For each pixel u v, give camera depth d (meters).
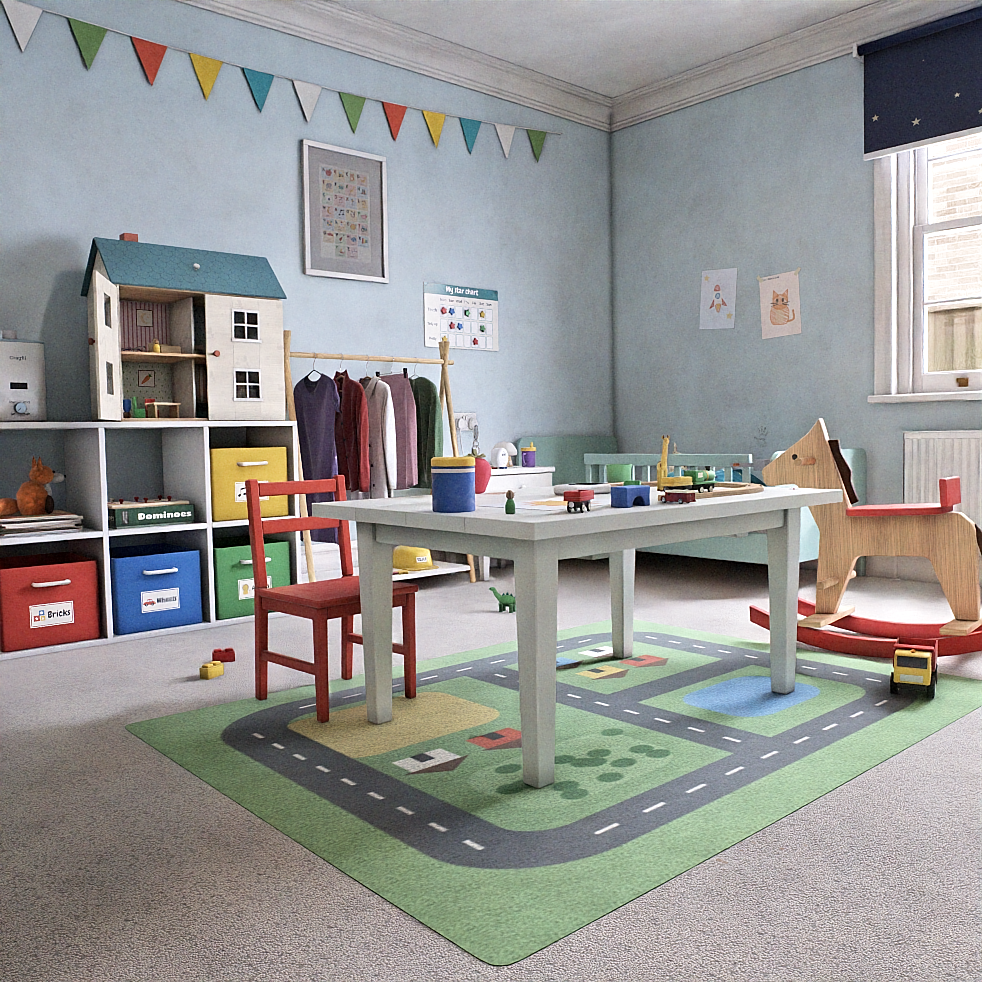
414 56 4.100
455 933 1.172
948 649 2.431
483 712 2.118
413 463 3.747
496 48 4.170
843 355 4.074
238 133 3.577
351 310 3.955
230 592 3.205
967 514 3.595
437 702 2.204
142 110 3.321
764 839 1.433
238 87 3.569
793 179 4.209
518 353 4.619
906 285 3.890
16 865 1.374
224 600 3.191
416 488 4.220
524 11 3.801
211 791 1.671
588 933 1.171
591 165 4.933
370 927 1.194
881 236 3.890
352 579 2.339
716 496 2.018
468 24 3.915
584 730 1.975
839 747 1.829
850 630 2.877
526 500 2.017
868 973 1.063
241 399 3.216
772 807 1.546
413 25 3.915
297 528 2.304
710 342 4.607
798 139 4.178
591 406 4.993
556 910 1.221
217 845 1.445
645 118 4.822
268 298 3.290
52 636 2.811
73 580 2.848
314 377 3.845
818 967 1.079
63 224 3.154
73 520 2.867
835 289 4.085
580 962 1.105
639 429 4.983
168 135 3.390
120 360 2.946
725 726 1.980
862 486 3.968
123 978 1.079
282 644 2.876
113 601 2.954
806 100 4.135
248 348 3.233
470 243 4.386
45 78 3.093
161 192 3.382
